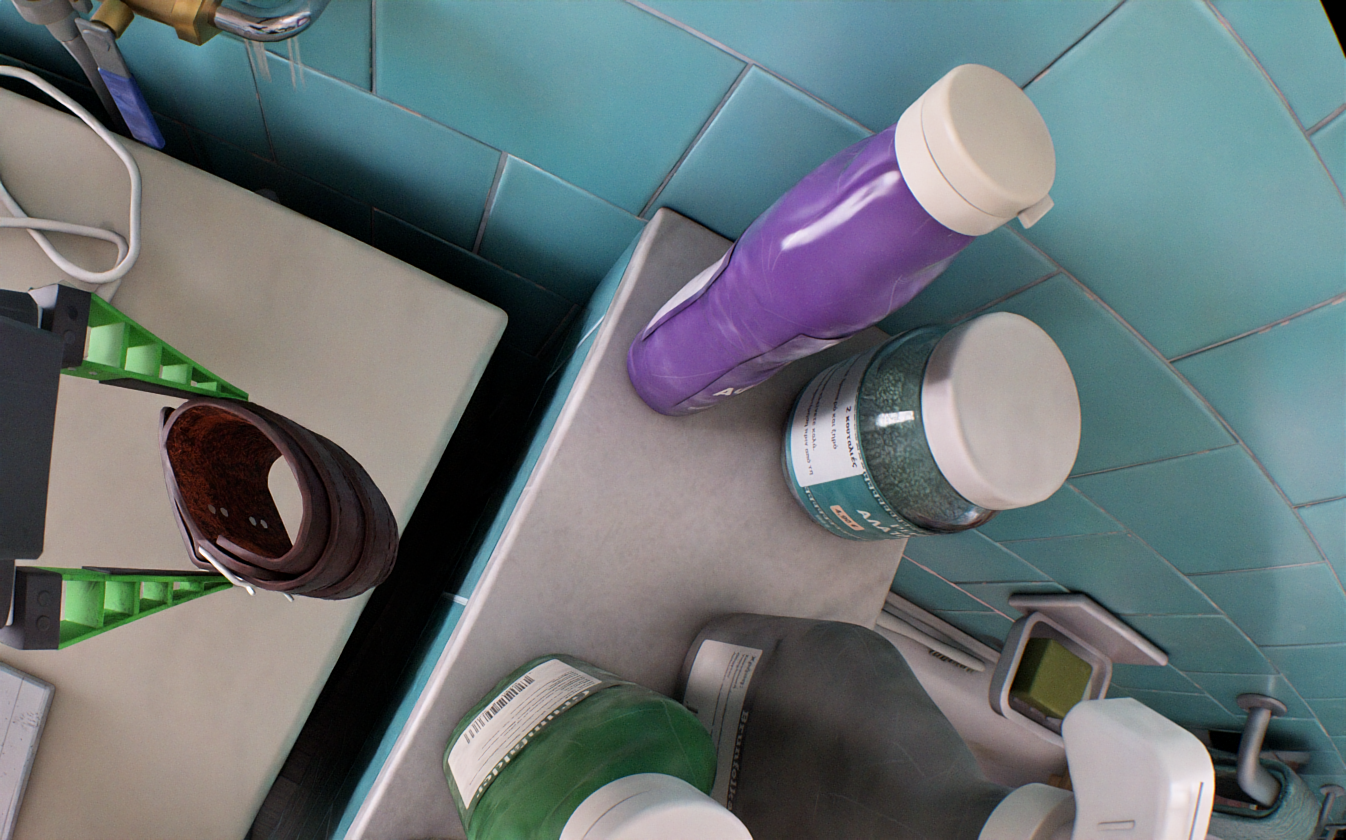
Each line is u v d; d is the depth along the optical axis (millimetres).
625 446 380
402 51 382
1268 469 254
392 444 455
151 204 473
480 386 711
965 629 821
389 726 446
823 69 258
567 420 382
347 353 462
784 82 276
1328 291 150
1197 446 290
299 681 438
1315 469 220
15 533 145
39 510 151
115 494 450
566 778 214
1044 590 580
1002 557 574
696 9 265
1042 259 271
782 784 250
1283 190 144
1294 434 220
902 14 213
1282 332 189
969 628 809
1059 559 511
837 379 334
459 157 458
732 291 259
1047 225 252
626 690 245
